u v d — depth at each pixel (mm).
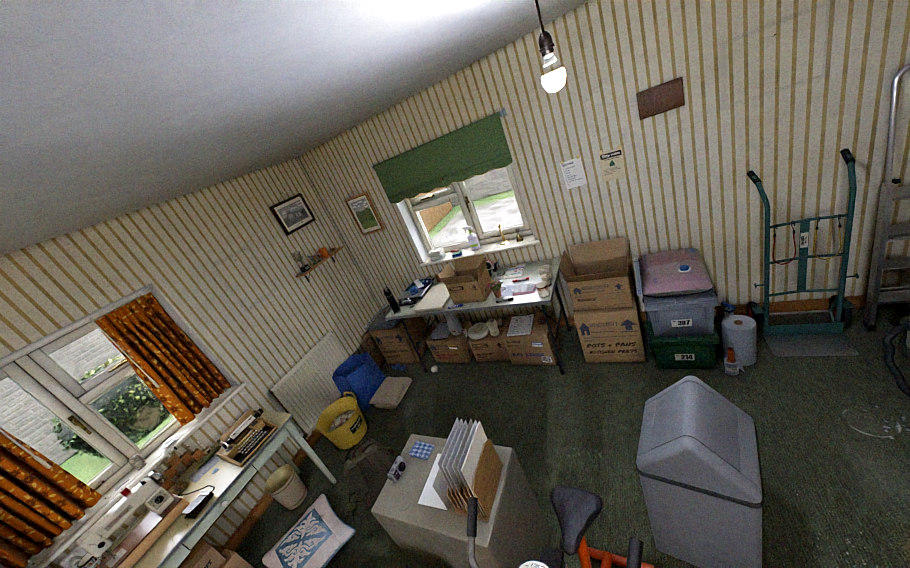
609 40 2030
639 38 1974
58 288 1927
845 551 1364
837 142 1884
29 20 417
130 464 2128
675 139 2159
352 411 3121
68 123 712
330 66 1094
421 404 3073
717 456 1140
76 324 2017
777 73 1833
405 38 1150
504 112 2464
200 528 1891
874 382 1840
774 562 1412
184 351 2440
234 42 683
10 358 1796
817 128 1885
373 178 3218
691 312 2113
